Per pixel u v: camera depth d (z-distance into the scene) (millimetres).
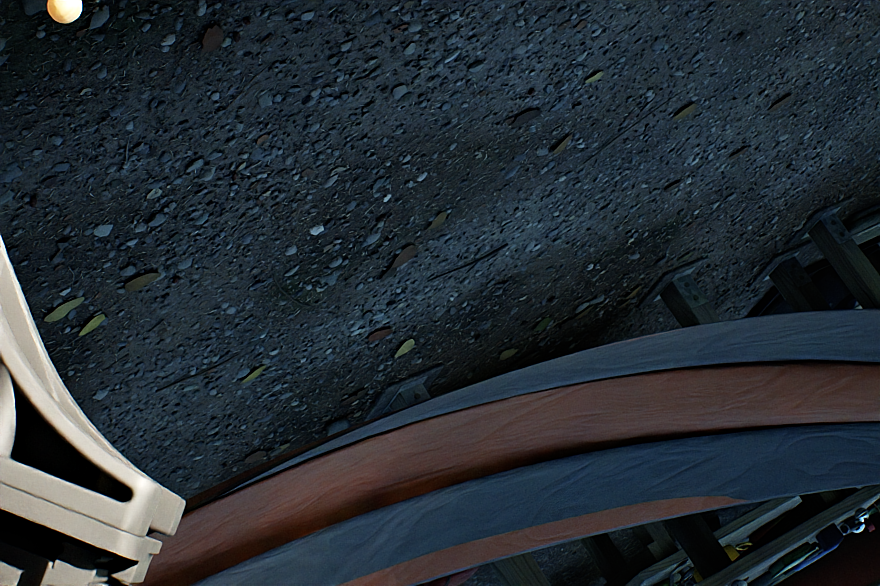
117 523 370
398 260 3546
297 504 1506
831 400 1734
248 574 1519
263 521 1491
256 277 3219
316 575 1602
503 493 1675
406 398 4258
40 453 388
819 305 5334
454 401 1440
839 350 1675
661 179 4084
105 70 2350
